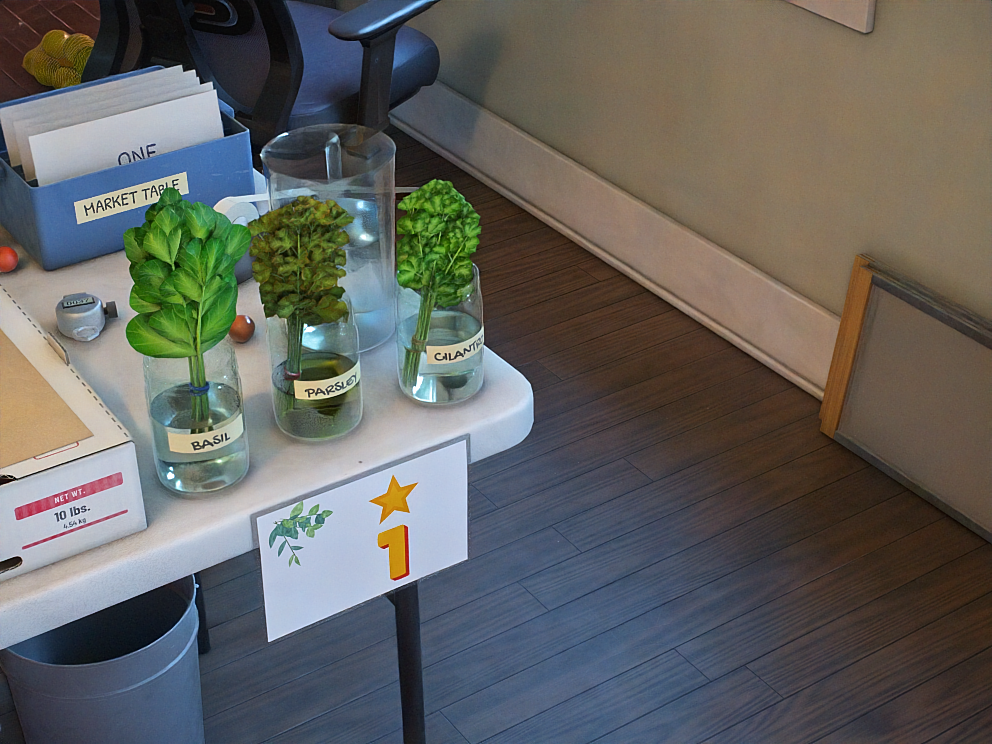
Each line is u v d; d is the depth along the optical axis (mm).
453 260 1594
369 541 1599
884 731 2304
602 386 3035
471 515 2723
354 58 3179
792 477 2794
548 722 2329
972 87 2506
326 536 1565
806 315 2957
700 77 3028
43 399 1486
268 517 1516
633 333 3186
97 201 1867
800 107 2832
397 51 3227
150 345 1459
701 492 2764
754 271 3046
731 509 2724
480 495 2768
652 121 3188
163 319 1441
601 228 3411
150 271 1406
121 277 1862
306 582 1577
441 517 1638
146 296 1439
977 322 2616
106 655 2333
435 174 3773
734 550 2636
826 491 2760
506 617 2513
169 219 1395
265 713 2354
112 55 3144
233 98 3038
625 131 3270
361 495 1567
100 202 1870
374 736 2312
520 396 1651
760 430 2910
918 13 2550
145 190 1894
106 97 1928
